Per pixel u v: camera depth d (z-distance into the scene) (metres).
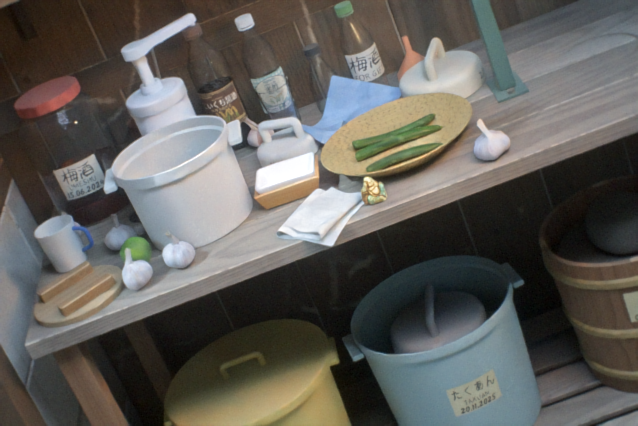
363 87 2.600
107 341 2.924
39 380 2.420
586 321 2.557
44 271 2.461
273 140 2.514
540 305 2.991
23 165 2.724
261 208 2.355
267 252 2.192
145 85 2.471
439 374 2.483
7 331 2.346
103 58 2.642
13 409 2.249
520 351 2.576
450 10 2.670
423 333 2.574
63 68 2.642
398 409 2.604
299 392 2.476
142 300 2.206
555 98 2.311
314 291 2.920
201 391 2.600
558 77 2.384
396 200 2.187
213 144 2.253
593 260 2.546
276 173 2.380
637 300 2.455
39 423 2.324
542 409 2.660
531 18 2.693
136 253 2.273
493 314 2.691
